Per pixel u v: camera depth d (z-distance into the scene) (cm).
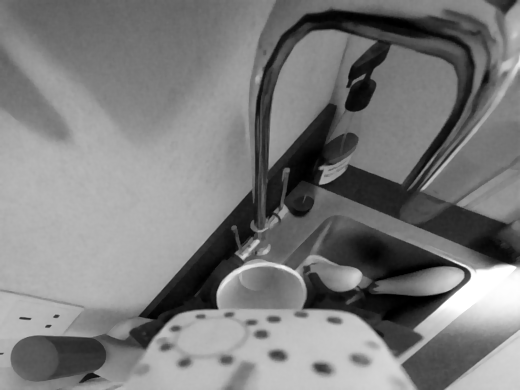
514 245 27.2
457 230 30.1
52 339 13.3
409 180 12.8
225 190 25.3
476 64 7.9
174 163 18.0
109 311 26.6
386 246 34.2
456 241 30.1
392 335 7.6
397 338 7.4
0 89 9.3
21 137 10.8
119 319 29.5
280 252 34.7
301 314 7.0
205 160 20.0
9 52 8.8
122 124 13.4
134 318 19.6
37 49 9.3
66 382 31.8
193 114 16.1
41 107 10.5
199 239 29.1
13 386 24.1
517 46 7.3
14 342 19.0
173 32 12.0
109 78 11.5
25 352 13.3
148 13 10.8
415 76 21.4
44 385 28.3
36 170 12.1
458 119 9.4
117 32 10.5
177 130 16.1
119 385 27.9
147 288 28.8
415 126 24.9
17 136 10.7
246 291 19.6
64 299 20.2
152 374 5.1
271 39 10.2
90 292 21.9
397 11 7.7
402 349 6.9
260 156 17.2
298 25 9.4
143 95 13.1
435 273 30.1
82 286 20.6
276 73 11.7
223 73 15.5
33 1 8.4
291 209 34.3
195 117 16.4
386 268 39.1
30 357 13.2
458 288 30.4
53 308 19.3
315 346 5.4
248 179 27.0
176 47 12.5
